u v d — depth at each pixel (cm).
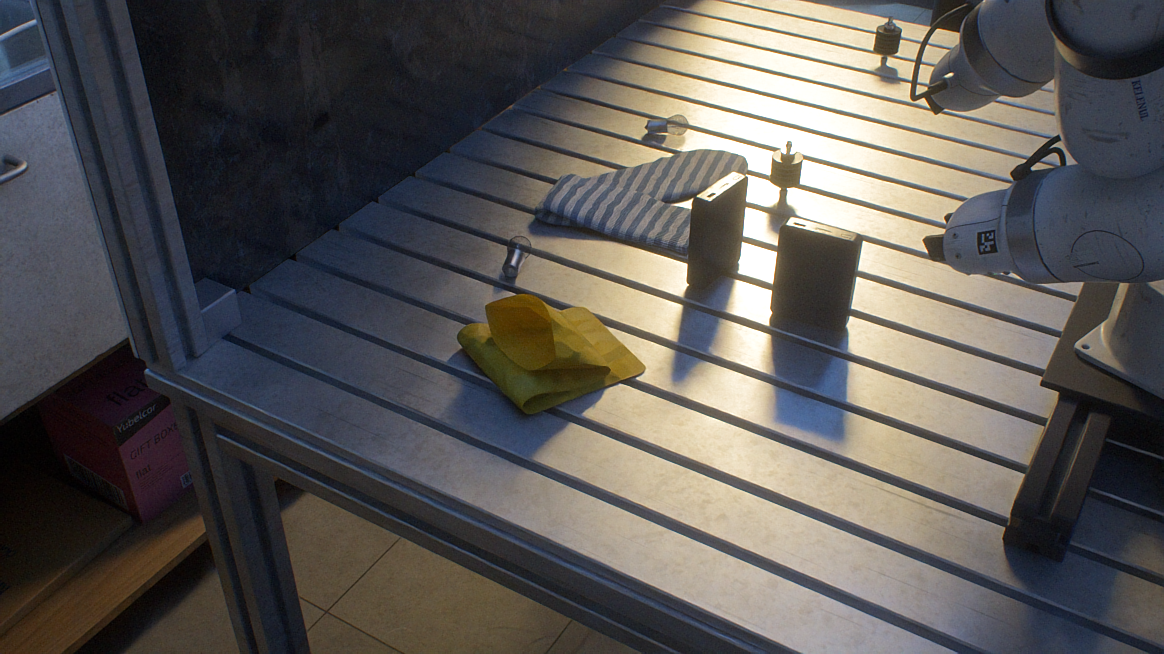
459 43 118.8
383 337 96.3
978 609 73.4
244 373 92.4
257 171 98.9
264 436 89.8
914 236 109.1
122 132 80.3
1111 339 86.4
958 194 115.4
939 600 74.0
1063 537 76.2
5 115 122.1
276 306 99.8
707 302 100.4
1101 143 64.6
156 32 85.1
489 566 84.6
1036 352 94.8
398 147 115.3
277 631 112.9
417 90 115.1
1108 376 84.9
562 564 78.1
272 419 88.6
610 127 127.0
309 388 90.9
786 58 141.9
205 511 104.2
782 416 88.3
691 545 77.7
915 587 74.8
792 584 75.0
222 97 92.7
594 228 108.9
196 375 92.2
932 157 121.6
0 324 129.7
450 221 111.2
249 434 90.8
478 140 124.5
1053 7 62.6
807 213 112.4
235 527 102.7
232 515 101.8
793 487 82.2
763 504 80.8
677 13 153.6
